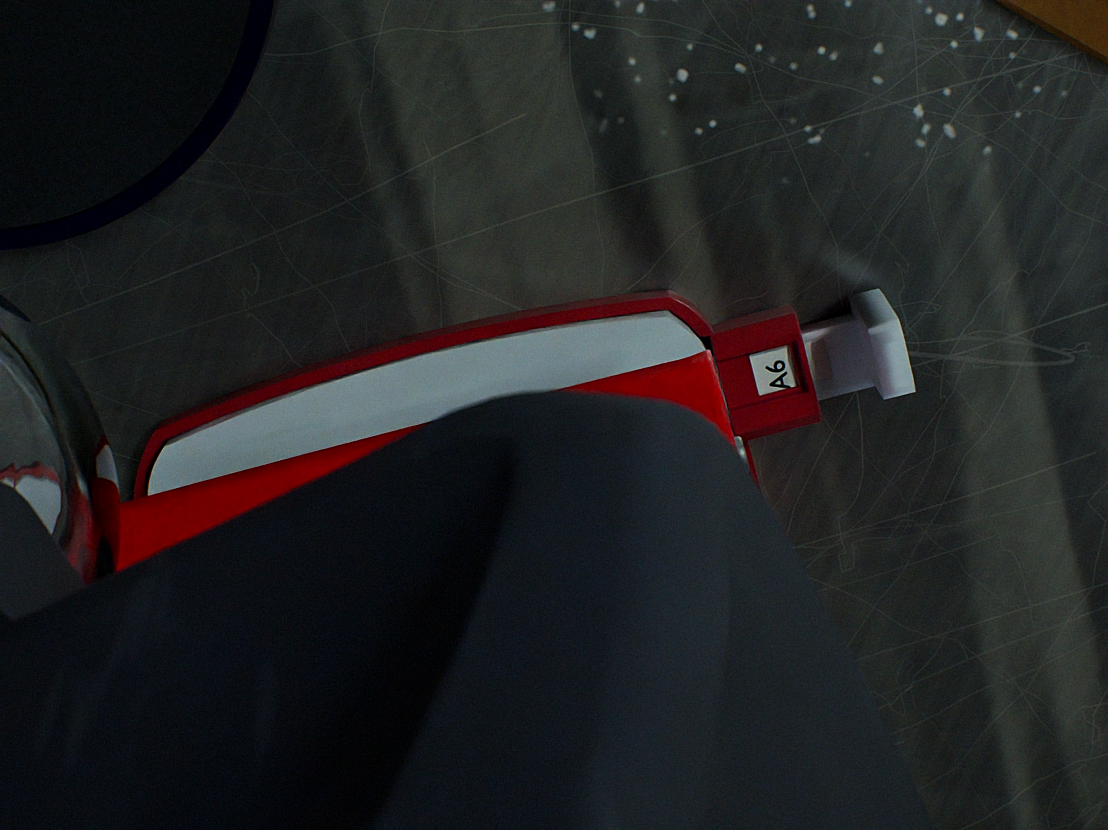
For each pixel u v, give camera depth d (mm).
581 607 68
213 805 75
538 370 340
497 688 65
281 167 341
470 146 341
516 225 345
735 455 88
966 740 373
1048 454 358
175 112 330
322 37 335
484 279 347
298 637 82
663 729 62
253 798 73
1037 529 362
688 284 348
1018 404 355
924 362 353
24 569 146
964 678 370
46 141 331
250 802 73
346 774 69
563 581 71
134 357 350
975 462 358
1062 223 346
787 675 76
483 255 346
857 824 77
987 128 341
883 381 328
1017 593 365
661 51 337
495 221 345
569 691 63
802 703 77
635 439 81
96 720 85
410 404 341
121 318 348
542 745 61
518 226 345
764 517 88
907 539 362
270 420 344
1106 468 359
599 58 337
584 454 81
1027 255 348
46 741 85
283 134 340
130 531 304
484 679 66
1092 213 346
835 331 343
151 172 333
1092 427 357
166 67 328
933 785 376
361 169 342
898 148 342
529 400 92
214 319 349
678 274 348
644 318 341
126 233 344
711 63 338
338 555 87
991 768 375
